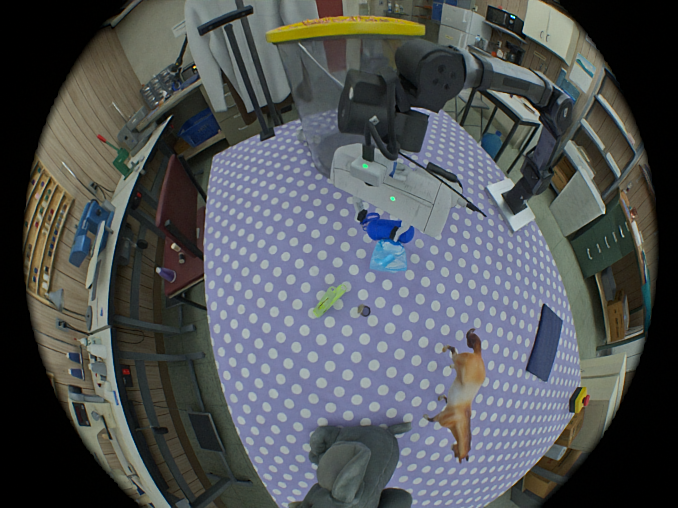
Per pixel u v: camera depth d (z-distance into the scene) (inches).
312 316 15.11
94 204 16.93
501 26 26.79
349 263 16.66
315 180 20.69
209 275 17.16
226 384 12.81
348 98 6.67
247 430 10.98
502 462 6.19
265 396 12.48
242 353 14.03
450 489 6.38
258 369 13.46
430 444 9.60
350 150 10.13
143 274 40.36
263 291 16.19
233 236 18.74
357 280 16.03
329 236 17.82
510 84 4.66
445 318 14.05
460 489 6.00
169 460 11.94
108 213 22.01
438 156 21.27
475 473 6.65
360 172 7.39
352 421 11.40
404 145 8.23
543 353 10.27
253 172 22.34
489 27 36.01
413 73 5.35
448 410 8.17
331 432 10.02
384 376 12.77
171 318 43.16
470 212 17.78
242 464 25.61
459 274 15.38
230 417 32.06
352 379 12.88
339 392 12.51
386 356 13.40
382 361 13.27
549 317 11.59
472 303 14.21
